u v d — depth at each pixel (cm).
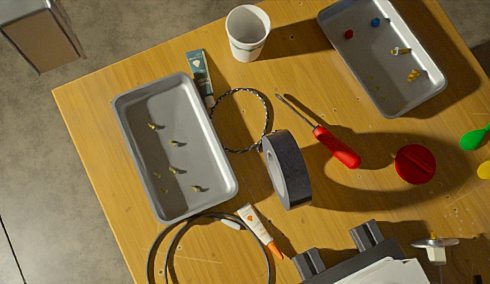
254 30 91.9
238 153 88.2
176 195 85.4
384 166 89.1
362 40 95.4
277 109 90.9
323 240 85.0
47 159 172.5
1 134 173.9
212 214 84.2
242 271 82.9
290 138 77.1
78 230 166.7
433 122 91.9
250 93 91.4
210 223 84.7
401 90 93.0
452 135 91.4
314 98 91.8
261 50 93.8
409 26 93.6
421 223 86.7
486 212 87.9
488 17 197.5
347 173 88.4
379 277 71.9
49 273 162.5
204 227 84.4
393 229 86.2
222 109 90.3
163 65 91.9
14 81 179.4
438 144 90.8
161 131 88.3
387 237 85.7
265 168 87.8
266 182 87.1
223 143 88.6
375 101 89.1
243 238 84.3
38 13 45.2
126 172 86.2
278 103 91.2
